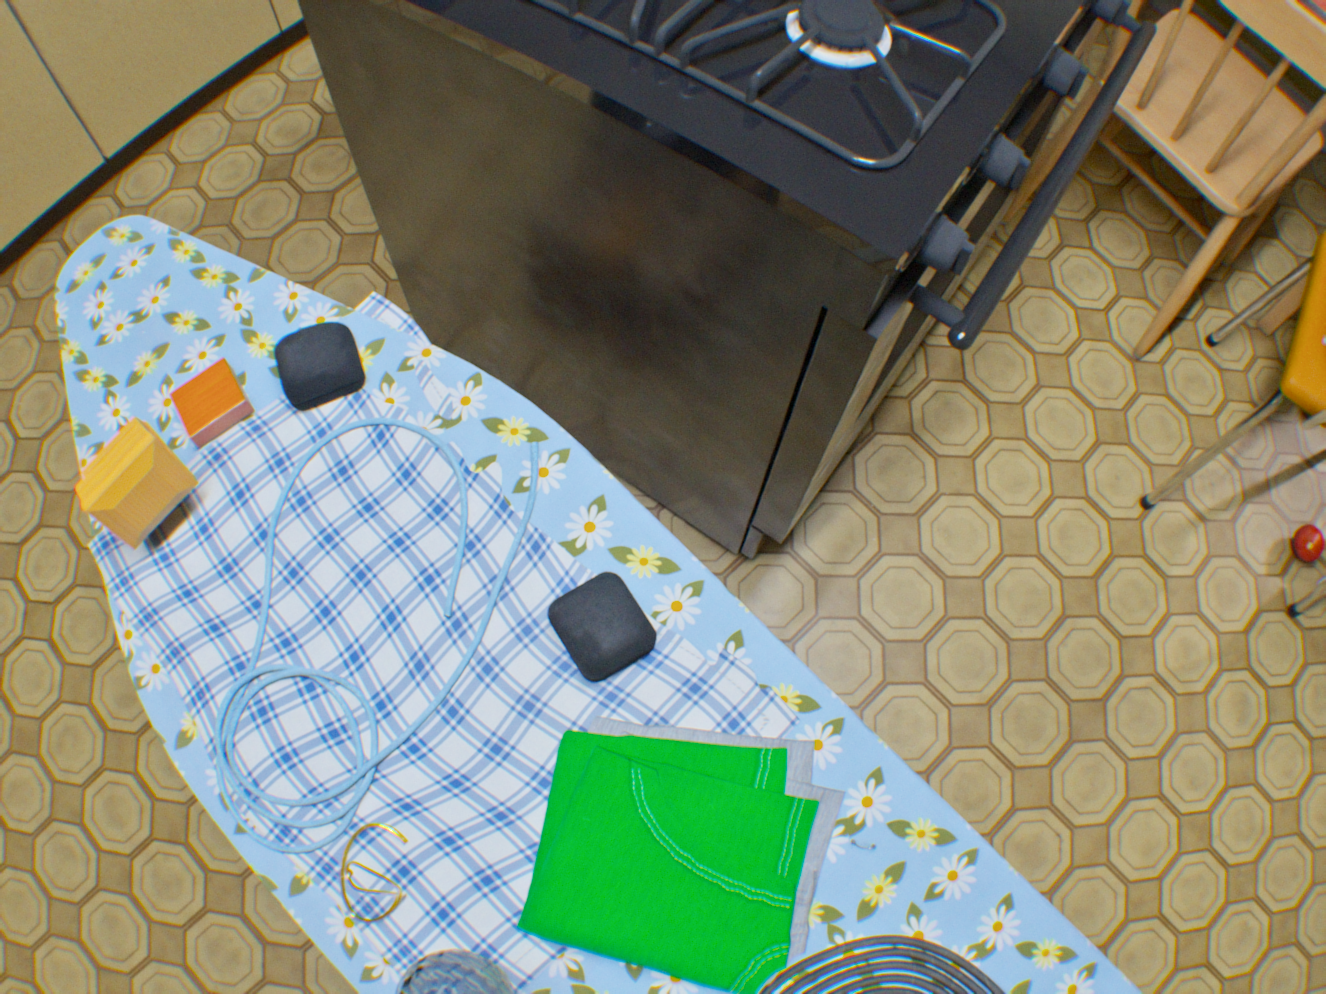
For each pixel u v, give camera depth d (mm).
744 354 996
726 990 559
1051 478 1637
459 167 1033
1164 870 1406
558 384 1421
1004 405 1681
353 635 646
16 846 1379
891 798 616
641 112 752
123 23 1484
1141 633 1545
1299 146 1098
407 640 645
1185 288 1507
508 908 588
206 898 1375
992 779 1465
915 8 807
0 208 1560
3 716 1456
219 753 605
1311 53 957
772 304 883
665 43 780
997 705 1505
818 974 570
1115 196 1853
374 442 692
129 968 1323
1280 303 1662
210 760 614
